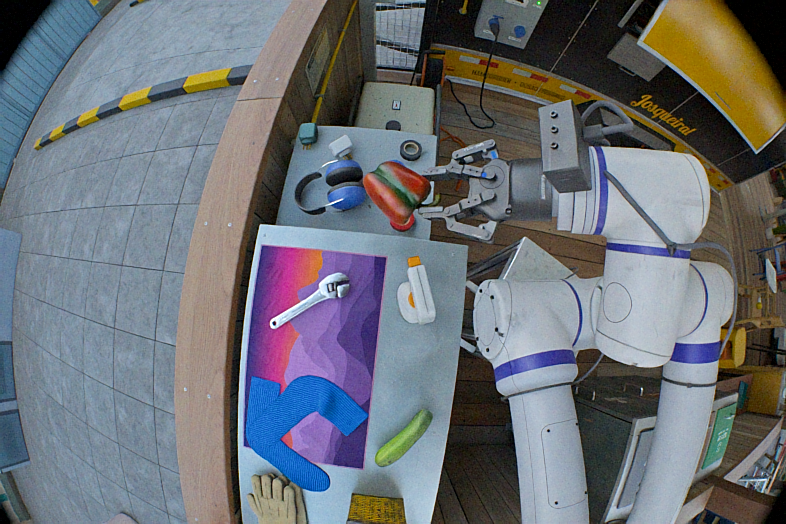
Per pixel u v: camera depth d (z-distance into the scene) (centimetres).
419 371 58.1
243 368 57.3
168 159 165.3
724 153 124.4
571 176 17.4
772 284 90.0
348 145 67.2
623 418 70.3
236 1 231.7
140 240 158.3
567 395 37.8
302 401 56.4
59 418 138.4
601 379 137.6
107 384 146.2
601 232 23.8
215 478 52.1
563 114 16.5
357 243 60.6
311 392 56.6
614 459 67.9
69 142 168.7
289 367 57.4
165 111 170.5
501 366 44.5
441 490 100.5
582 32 102.0
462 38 135.9
